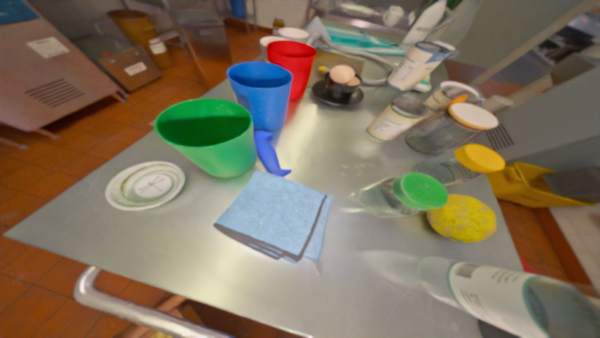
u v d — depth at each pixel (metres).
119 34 1.715
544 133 1.149
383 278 0.214
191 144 0.244
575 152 1.062
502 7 1.854
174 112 0.195
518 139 1.278
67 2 1.345
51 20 1.314
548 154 1.132
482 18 1.972
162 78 1.787
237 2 2.443
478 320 0.199
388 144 0.366
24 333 0.671
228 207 0.244
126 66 1.447
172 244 0.209
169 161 0.277
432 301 0.206
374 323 0.187
